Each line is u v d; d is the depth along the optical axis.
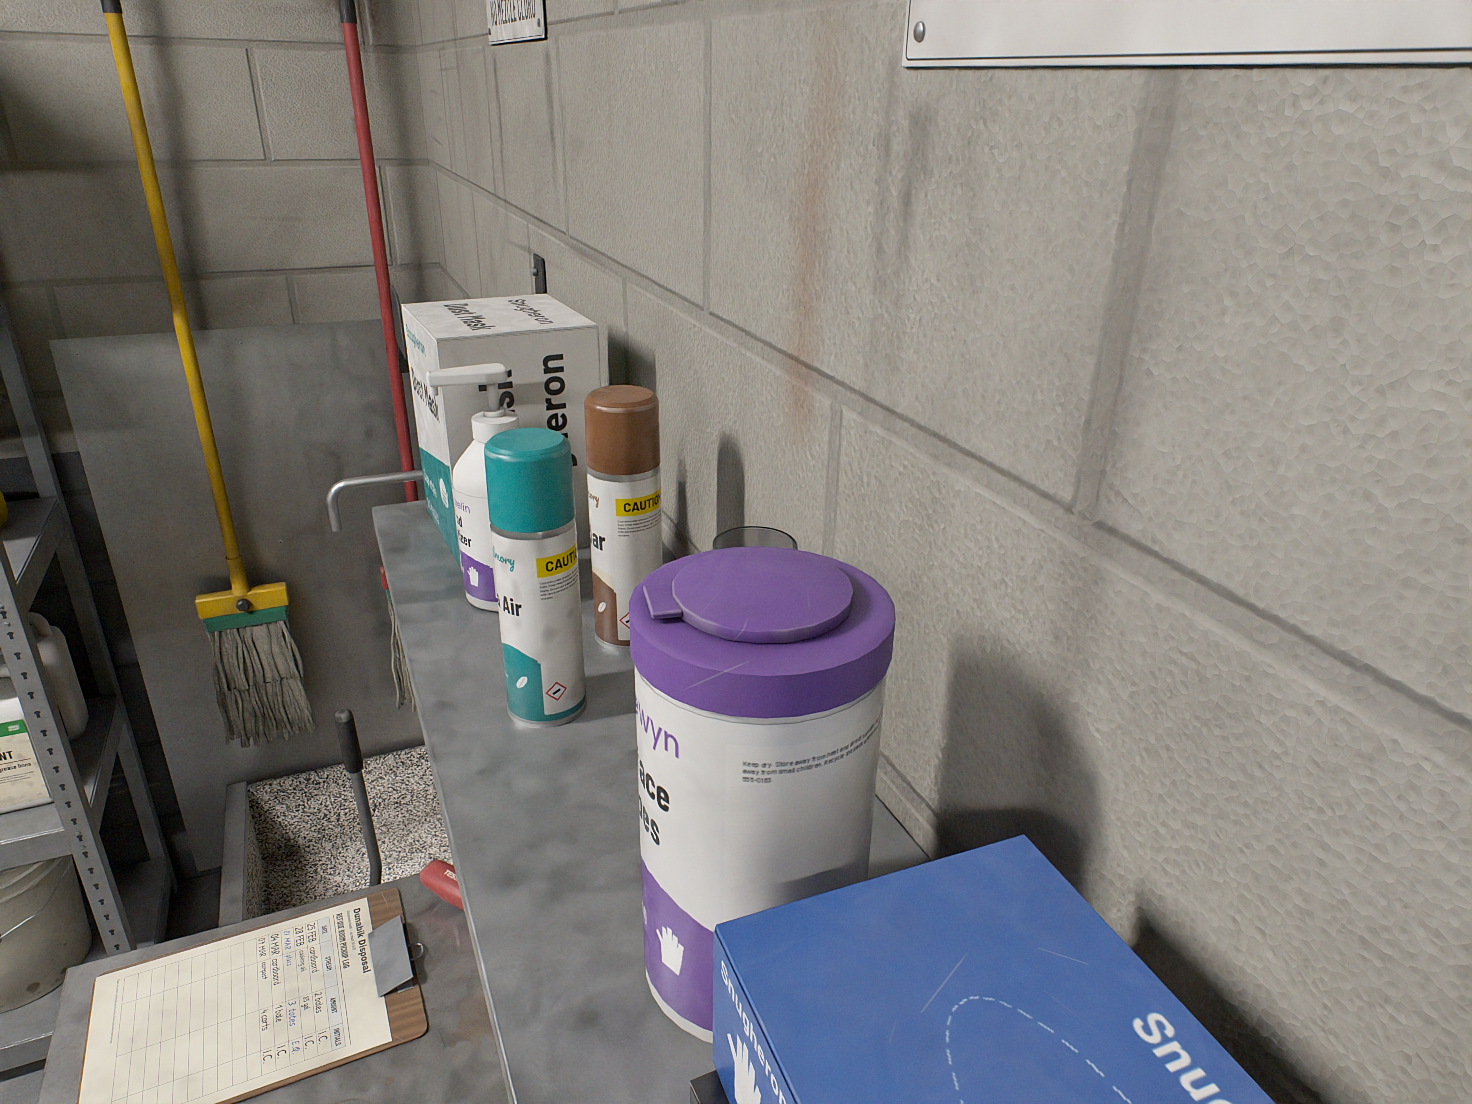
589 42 0.885
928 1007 0.298
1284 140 0.288
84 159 1.756
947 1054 0.283
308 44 1.824
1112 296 0.358
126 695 2.155
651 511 0.693
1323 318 0.285
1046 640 0.423
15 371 1.827
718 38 0.634
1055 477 0.402
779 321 0.615
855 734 0.375
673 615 0.371
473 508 0.741
